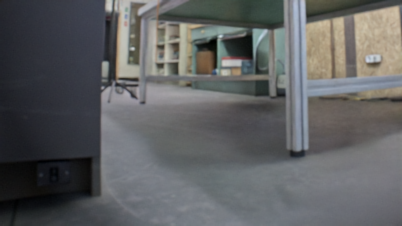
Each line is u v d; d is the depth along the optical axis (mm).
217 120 1697
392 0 2119
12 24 535
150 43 7523
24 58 538
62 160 555
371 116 1693
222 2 2166
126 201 570
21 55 536
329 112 1951
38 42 557
